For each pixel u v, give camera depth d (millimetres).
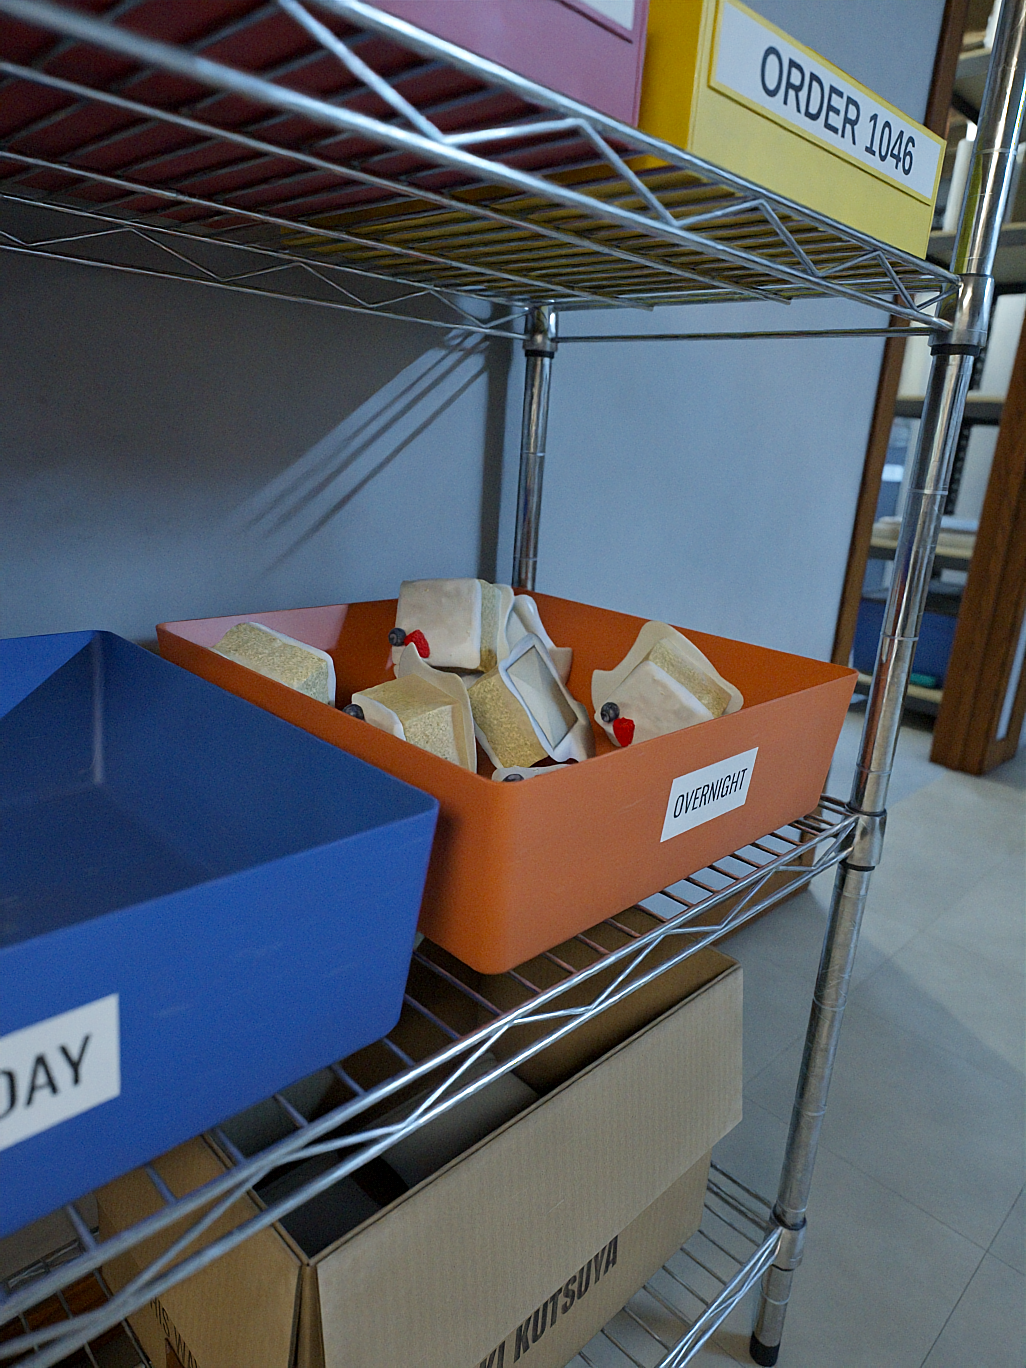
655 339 741
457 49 268
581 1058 834
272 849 463
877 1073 1208
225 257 644
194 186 469
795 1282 899
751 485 1222
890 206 505
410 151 266
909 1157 1069
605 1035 806
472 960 434
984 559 2266
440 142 272
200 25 270
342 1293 435
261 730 463
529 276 638
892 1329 859
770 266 409
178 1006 299
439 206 470
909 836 1962
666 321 1010
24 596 605
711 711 666
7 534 588
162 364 631
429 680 622
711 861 558
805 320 1216
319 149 387
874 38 1166
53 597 618
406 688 616
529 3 303
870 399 1408
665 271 612
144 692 561
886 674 635
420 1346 478
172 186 458
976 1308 887
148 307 616
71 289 580
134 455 633
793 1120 752
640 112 392
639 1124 606
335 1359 436
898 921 1603
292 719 507
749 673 696
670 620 1163
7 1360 728
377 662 768
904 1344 846
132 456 632
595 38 328
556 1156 545
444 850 428
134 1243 290
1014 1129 1126
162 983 291
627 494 1036
